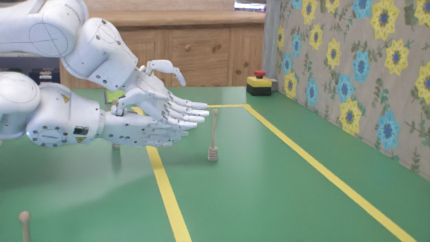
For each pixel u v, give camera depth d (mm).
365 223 732
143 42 2298
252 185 854
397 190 859
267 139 1117
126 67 814
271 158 994
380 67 1054
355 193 839
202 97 1508
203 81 2622
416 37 933
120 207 750
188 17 2405
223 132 1156
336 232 701
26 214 495
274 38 1635
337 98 1246
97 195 788
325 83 1309
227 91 1609
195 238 667
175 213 737
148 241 654
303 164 967
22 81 765
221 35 2625
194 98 1490
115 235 666
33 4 770
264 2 4839
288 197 811
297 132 1182
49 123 761
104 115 837
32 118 774
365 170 949
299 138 1135
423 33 913
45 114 768
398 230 714
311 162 980
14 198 765
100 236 662
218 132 1155
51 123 762
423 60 916
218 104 1428
